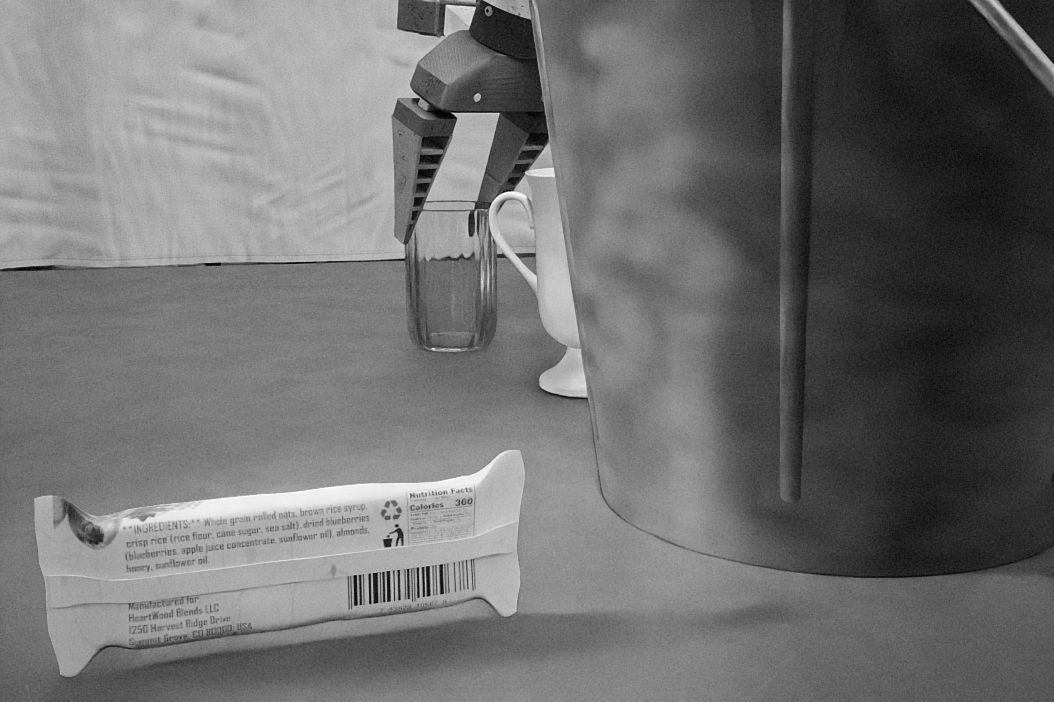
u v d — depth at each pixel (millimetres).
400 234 869
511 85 826
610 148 486
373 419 716
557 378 768
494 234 779
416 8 853
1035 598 469
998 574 492
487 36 807
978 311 452
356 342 922
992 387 465
